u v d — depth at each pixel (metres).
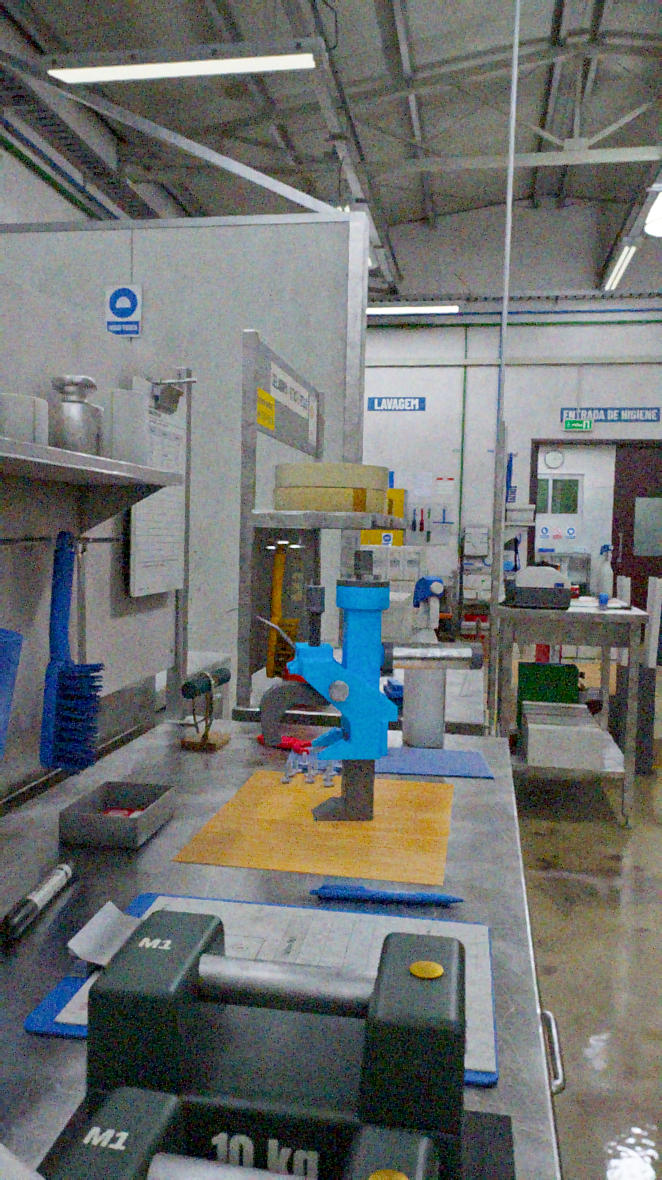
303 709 1.707
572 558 13.973
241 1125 0.440
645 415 10.169
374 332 10.654
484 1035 0.605
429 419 10.593
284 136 7.903
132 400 1.053
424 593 1.418
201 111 7.430
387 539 10.240
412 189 9.235
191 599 3.525
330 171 7.278
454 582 8.808
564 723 3.840
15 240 3.576
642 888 3.078
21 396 0.820
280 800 1.126
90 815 0.951
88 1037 0.451
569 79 7.708
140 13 6.066
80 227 3.522
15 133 5.987
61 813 0.956
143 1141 0.370
